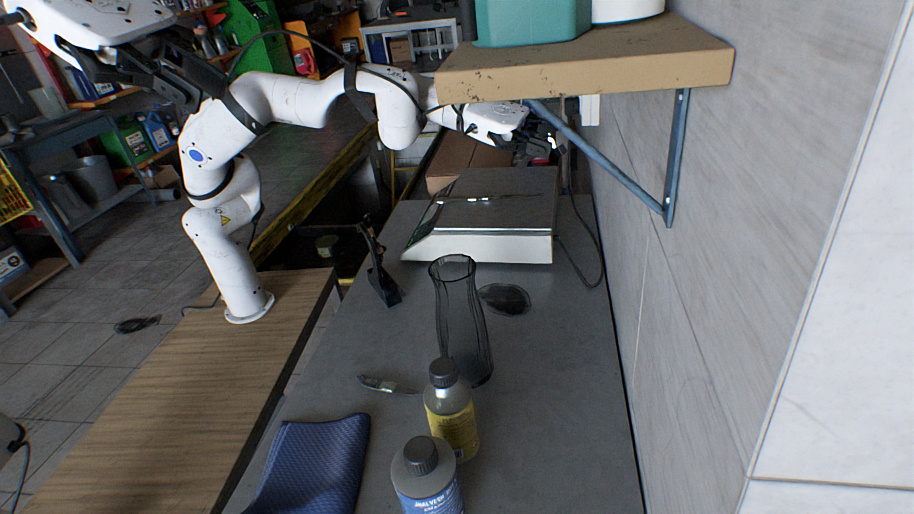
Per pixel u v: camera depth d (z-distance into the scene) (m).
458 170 1.329
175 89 0.448
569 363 0.741
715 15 0.290
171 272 2.767
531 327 0.819
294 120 0.842
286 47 5.379
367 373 0.770
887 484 0.242
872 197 0.165
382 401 0.718
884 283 0.182
